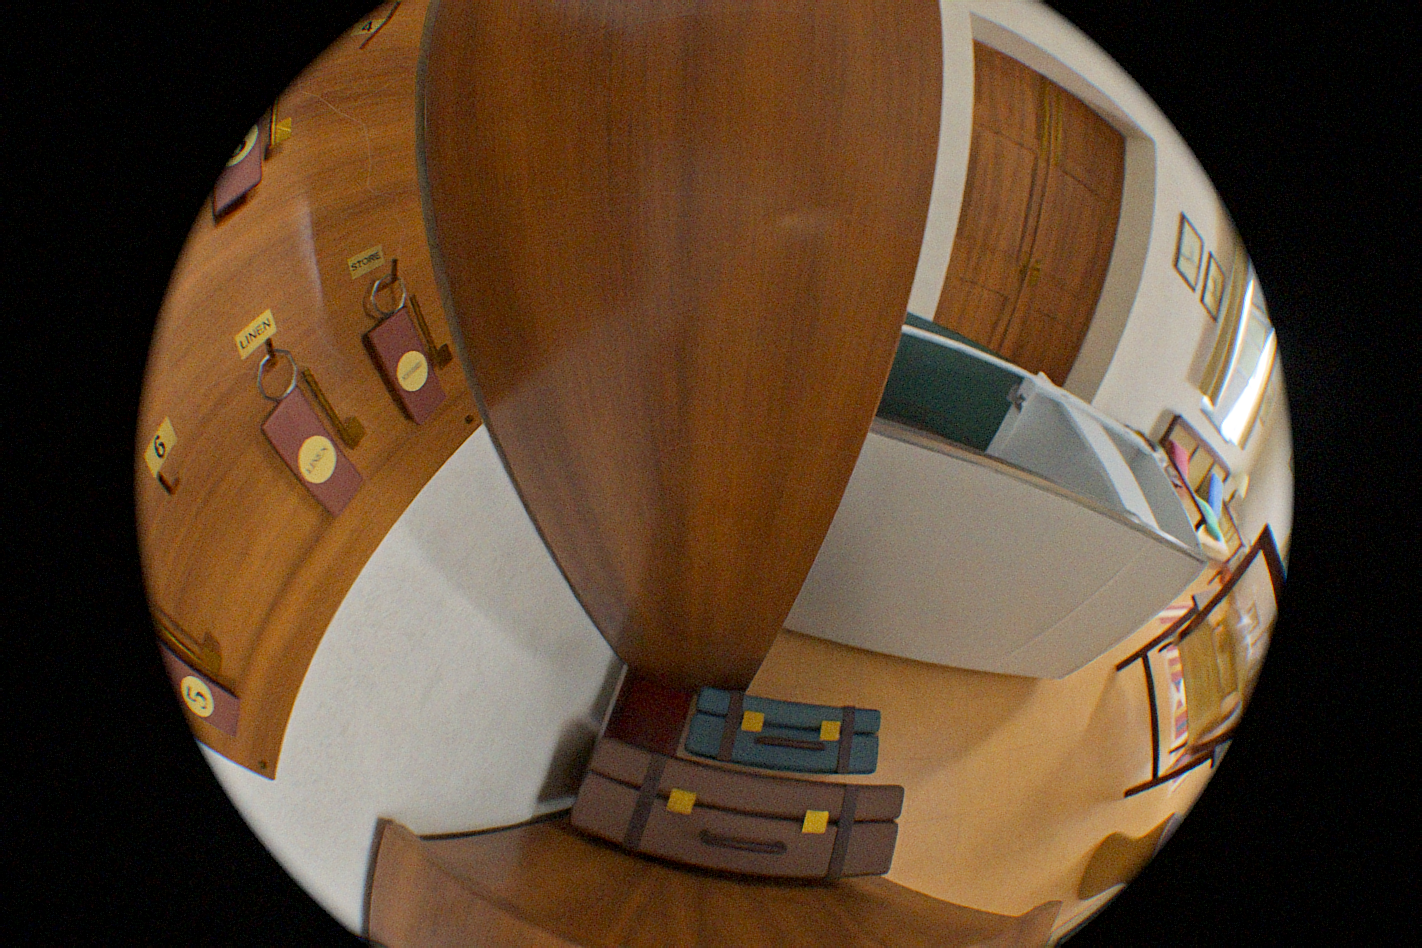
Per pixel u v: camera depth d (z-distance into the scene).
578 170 0.128
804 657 0.970
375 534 0.166
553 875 0.203
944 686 0.858
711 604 0.413
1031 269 1.120
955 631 0.714
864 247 0.132
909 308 1.310
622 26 0.063
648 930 0.139
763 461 0.239
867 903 0.214
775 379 0.194
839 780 0.694
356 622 0.157
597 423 0.251
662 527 0.322
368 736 0.141
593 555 0.401
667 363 0.203
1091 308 1.056
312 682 0.103
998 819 0.477
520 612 0.387
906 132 0.086
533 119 0.104
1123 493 0.399
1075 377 1.330
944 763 0.676
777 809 0.403
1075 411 0.620
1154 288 0.573
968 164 0.913
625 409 0.235
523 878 0.167
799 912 0.210
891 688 0.878
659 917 0.173
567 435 0.267
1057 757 0.553
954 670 0.892
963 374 0.870
